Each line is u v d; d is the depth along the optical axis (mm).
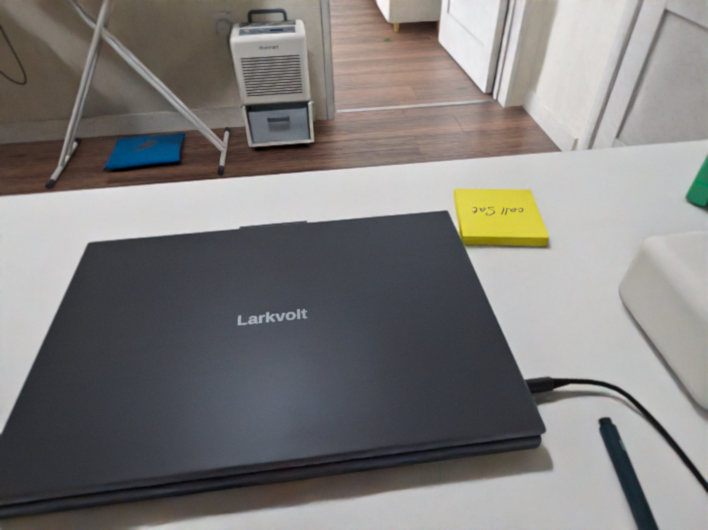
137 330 332
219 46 2003
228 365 309
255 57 1792
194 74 2066
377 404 287
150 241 404
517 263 411
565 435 295
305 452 265
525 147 2051
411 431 273
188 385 299
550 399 314
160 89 1826
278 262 382
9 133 2123
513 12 2133
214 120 2200
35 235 451
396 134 2157
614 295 382
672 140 1444
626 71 1597
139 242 403
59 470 260
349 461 272
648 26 1478
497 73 2376
